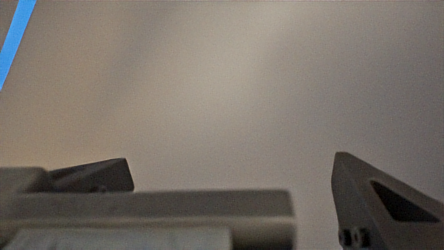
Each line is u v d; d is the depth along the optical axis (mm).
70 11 370
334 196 109
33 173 64
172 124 389
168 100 377
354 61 299
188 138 390
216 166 394
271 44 316
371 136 322
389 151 322
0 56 429
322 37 300
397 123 309
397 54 286
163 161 416
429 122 300
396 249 68
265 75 330
